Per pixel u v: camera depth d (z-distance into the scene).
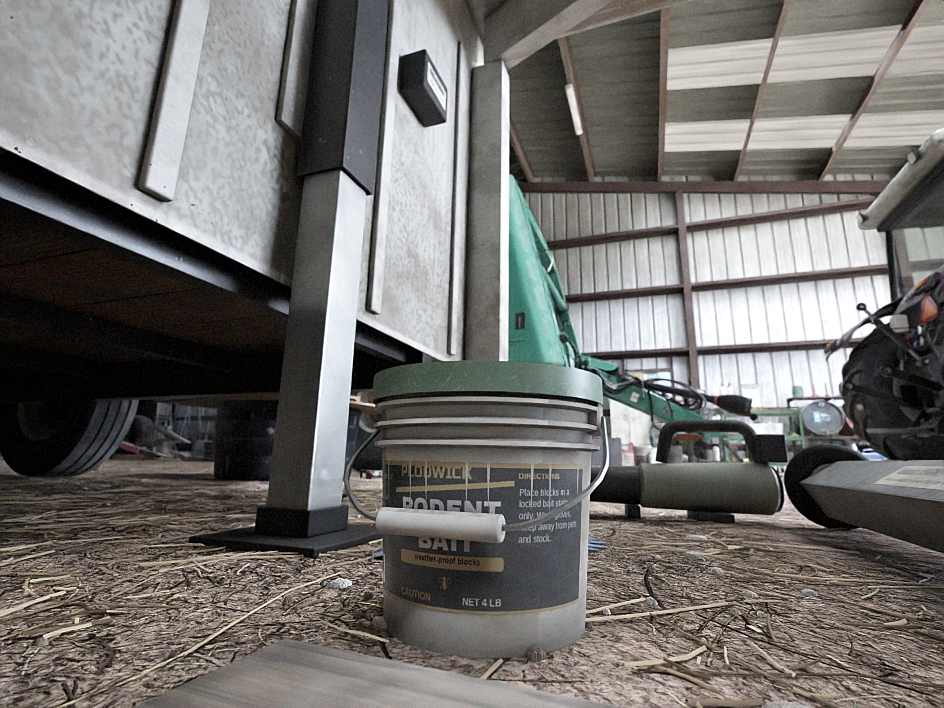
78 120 0.537
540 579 0.329
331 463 0.760
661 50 7.346
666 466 1.134
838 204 9.404
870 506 0.713
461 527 0.308
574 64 8.290
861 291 9.111
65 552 0.612
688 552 0.673
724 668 0.305
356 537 0.700
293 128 0.856
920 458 4.545
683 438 1.159
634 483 1.121
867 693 0.275
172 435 10.688
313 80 0.898
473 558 0.324
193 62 0.665
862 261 9.217
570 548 0.348
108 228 0.610
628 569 0.582
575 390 0.356
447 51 1.655
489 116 1.819
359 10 0.905
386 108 1.186
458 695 0.185
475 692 0.187
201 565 0.556
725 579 0.542
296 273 0.815
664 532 0.901
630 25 7.325
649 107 8.936
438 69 1.566
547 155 11.129
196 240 0.671
